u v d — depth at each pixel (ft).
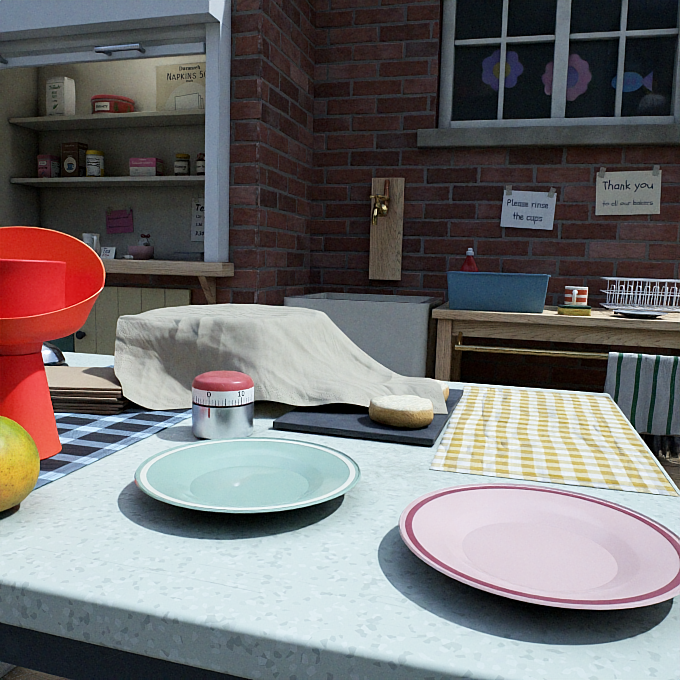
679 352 8.238
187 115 9.001
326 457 1.721
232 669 1.013
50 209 10.479
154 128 9.815
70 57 7.566
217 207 7.279
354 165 9.142
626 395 6.508
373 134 9.021
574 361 8.607
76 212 10.350
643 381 6.462
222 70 7.157
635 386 6.474
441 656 0.941
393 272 9.046
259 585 1.134
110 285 8.107
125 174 10.034
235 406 2.019
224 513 1.451
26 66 7.786
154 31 7.301
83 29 7.361
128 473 1.697
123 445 1.928
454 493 1.460
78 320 1.821
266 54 7.404
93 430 2.082
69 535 1.310
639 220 8.212
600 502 1.419
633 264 8.280
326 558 1.245
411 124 8.865
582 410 2.588
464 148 8.711
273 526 1.388
